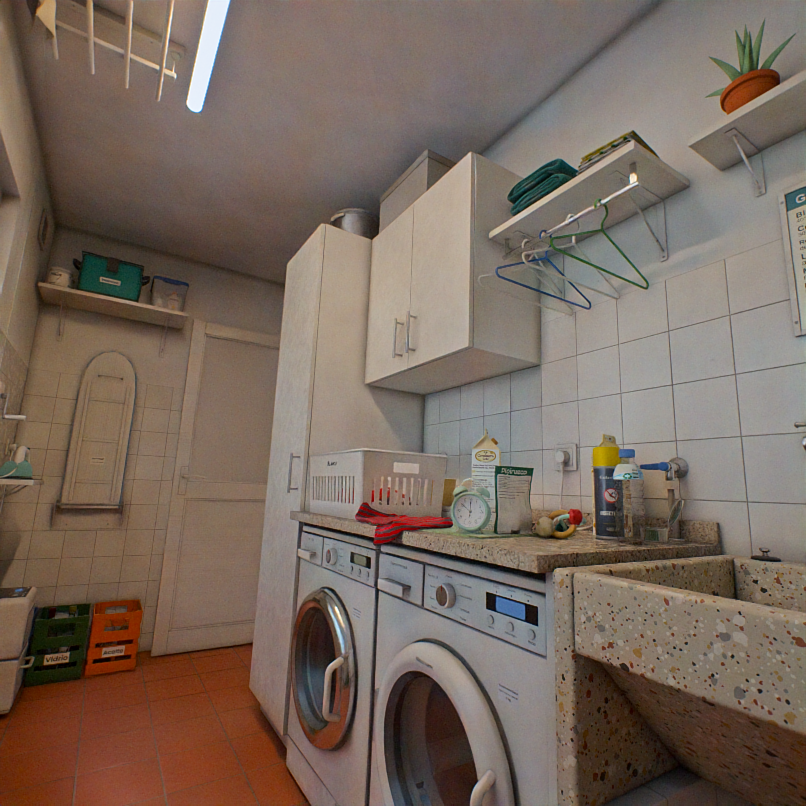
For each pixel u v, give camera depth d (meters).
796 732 0.489
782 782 0.629
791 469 1.008
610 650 0.671
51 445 2.681
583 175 1.265
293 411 2.075
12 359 2.258
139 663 2.596
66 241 2.856
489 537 1.032
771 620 0.518
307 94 1.829
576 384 1.513
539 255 1.673
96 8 1.510
